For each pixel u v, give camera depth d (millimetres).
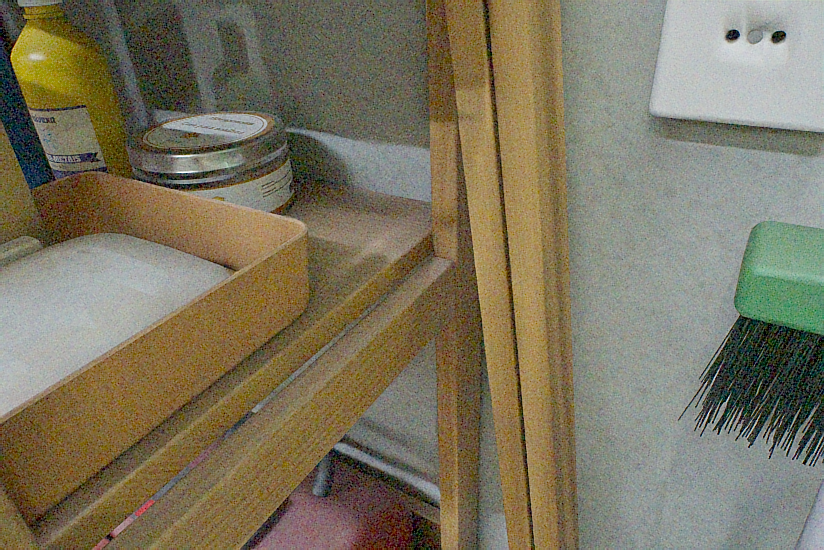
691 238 353
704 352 383
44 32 398
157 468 231
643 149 343
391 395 585
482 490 579
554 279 326
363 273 346
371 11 395
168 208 351
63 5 570
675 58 286
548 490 386
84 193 381
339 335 584
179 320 229
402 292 359
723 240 343
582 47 335
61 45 399
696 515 450
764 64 268
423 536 633
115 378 211
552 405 352
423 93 404
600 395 445
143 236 378
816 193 307
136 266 299
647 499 469
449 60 326
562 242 330
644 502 472
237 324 261
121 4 525
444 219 380
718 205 336
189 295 276
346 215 420
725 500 429
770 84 270
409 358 365
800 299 245
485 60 271
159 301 270
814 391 269
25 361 233
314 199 449
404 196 456
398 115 423
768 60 266
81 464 210
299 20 430
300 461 285
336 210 429
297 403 277
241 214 317
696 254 356
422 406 567
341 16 410
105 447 217
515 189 294
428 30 324
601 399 446
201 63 506
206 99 524
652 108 303
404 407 583
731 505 429
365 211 425
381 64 411
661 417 425
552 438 363
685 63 285
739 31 268
